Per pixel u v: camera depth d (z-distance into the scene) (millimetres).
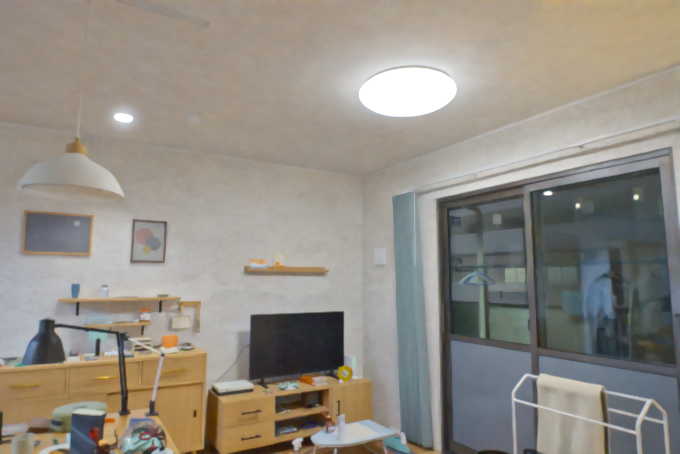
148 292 3328
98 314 3137
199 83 2364
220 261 3646
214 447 3397
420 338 3432
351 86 2396
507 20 1776
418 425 3407
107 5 1685
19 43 1957
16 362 2660
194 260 3534
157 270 3378
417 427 3404
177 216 3498
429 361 3494
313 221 4155
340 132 3149
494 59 2093
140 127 3055
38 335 1599
